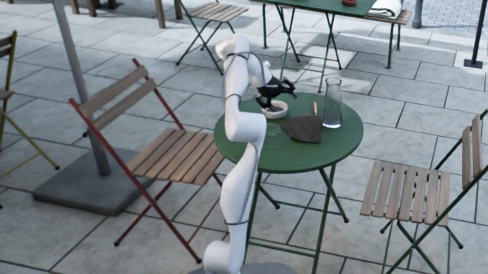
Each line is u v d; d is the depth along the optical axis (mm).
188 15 3552
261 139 1427
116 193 2402
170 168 2002
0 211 2302
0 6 4534
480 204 2703
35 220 2274
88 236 2221
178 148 2128
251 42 4379
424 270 2244
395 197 1983
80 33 4179
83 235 2224
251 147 1443
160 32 4376
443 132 3340
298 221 2444
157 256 2160
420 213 1913
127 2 4968
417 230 2472
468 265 2297
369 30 4955
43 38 4020
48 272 2032
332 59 3973
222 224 2372
